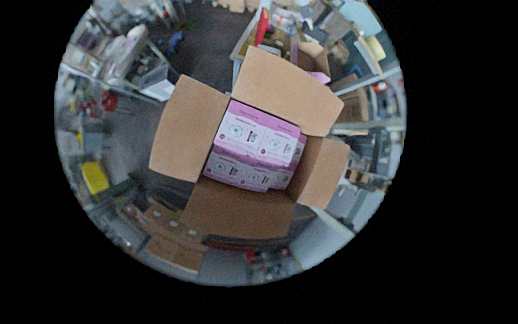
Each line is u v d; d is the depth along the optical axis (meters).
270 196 0.242
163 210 0.706
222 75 1.318
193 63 1.358
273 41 0.467
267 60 0.201
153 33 1.602
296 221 0.849
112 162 1.018
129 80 1.244
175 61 1.376
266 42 0.475
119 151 1.089
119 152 1.085
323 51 0.352
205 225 0.138
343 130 0.421
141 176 1.037
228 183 0.266
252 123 0.257
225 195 0.209
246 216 0.171
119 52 0.553
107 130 1.150
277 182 0.301
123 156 1.078
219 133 0.253
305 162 0.275
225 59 1.365
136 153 1.110
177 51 1.356
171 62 1.375
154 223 0.417
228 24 1.544
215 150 0.285
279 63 0.196
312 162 0.241
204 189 0.210
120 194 0.509
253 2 1.433
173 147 0.200
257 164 0.279
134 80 1.055
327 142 0.223
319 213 0.233
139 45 0.523
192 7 1.805
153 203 0.770
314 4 0.345
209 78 1.310
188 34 1.500
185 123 0.213
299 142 0.327
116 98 0.762
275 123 0.257
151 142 1.155
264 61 0.203
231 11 1.678
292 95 0.217
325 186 0.164
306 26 0.268
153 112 1.231
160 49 1.451
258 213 0.178
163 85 0.877
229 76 1.315
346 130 0.390
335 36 0.942
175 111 0.204
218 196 0.204
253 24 0.511
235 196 0.215
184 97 0.212
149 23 1.261
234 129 0.255
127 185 0.765
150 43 0.714
